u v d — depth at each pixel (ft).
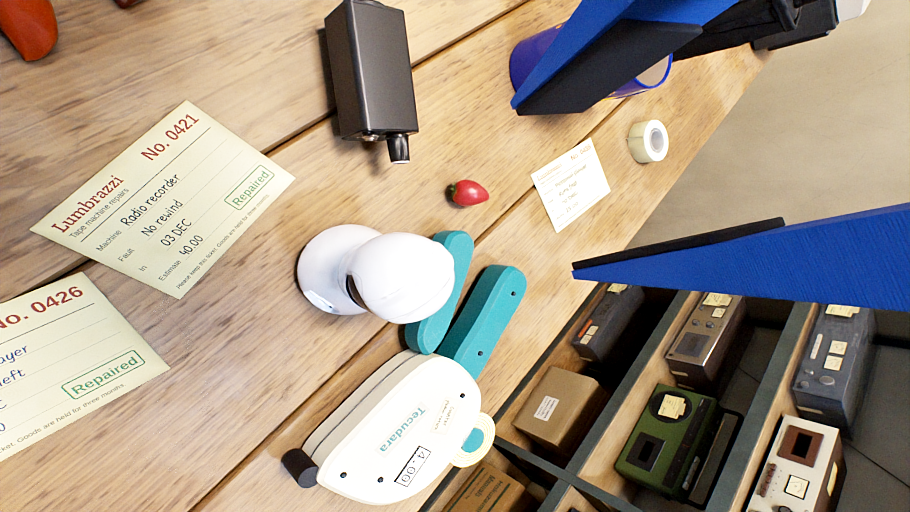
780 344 4.229
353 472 0.870
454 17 1.107
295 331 0.904
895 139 3.424
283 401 0.896
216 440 0.822
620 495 4.604
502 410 5.212
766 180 4.306
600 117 1.508
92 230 0.691
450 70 1.108
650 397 4.861
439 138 1.099
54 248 0.667
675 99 1.830
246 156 0.825
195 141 0.771
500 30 1.204
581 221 1.473
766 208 4.542
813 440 3.605
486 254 1.218
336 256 0.837
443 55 1.092
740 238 0.201
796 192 4.222
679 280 0.222
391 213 1.027
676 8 0.220
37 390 0.661
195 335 0.792
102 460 0.717
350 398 0.968
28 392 0.655
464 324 1.101
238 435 0.846
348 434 0.870
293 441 0.914
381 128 0.843
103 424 0.716
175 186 0.757
